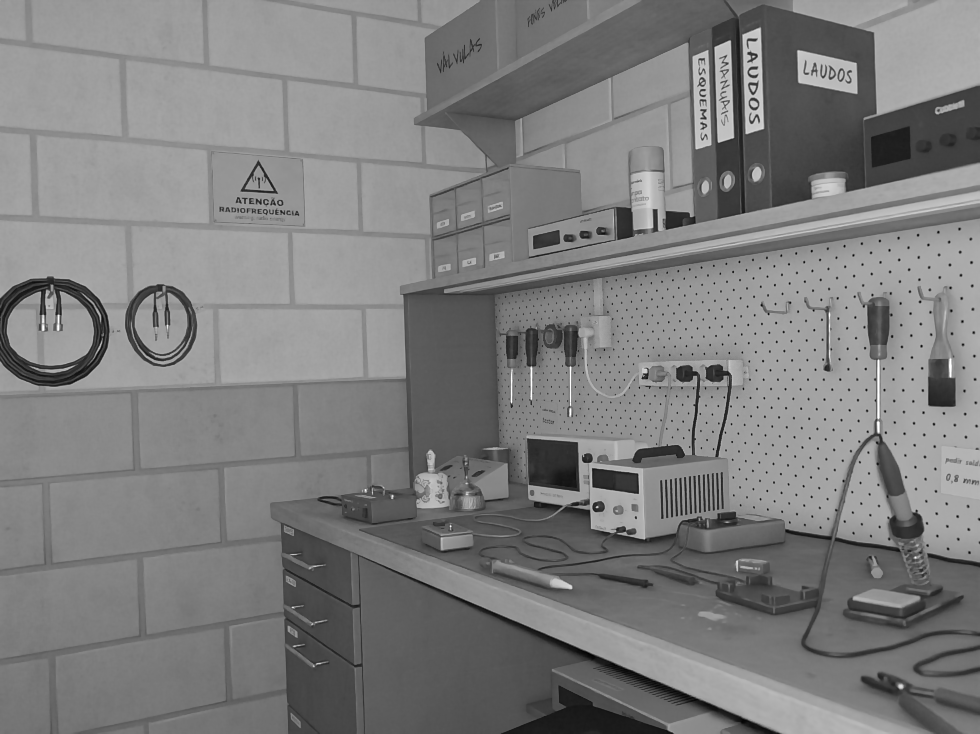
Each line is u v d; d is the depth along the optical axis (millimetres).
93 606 2199
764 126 1436
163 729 2276
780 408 1776
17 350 2125
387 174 2594
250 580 2387
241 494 2378
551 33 2017
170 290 2243
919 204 1238
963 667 973
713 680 1004
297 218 2457
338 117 2522
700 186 1561
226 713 2353
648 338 2102
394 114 2606
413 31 2640
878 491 1595
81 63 2200
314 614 2174
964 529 1462
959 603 1216
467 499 2124
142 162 2267
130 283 2254
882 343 1546
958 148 1191
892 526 1200
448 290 2397
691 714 1819
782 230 1441
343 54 2532
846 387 1645
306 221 2474
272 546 2417
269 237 2423
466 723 2097
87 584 2193
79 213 2194
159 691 2272
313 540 2164
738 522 1629
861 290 1611
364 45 2563
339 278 2518
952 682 931
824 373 1685
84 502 2192
